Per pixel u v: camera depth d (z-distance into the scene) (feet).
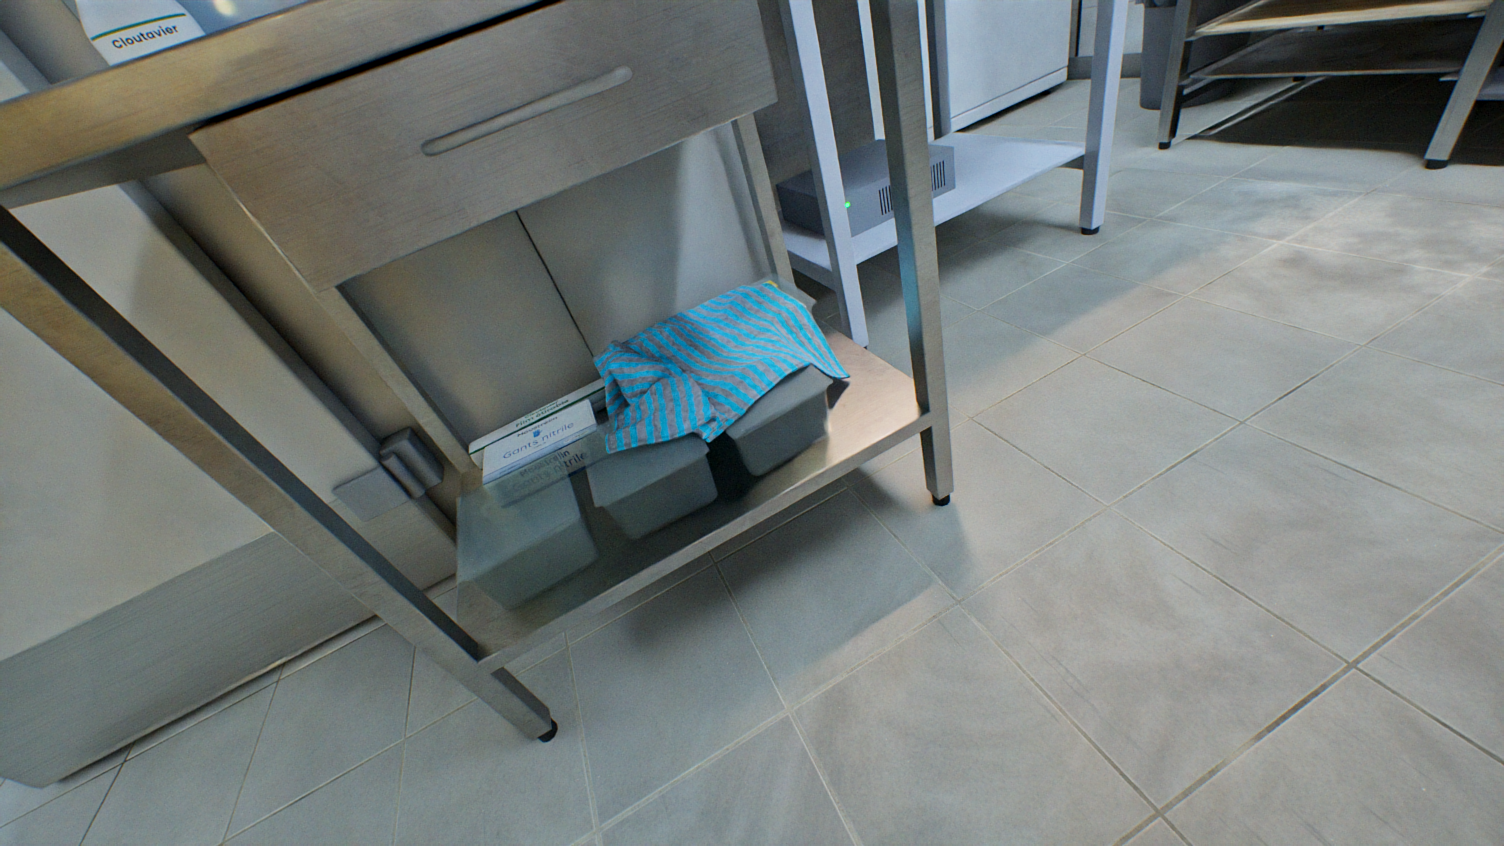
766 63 1.578
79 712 3.280
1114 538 2.700
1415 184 4.177
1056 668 2.330
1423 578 2.195
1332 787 1.816
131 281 2.478
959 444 3.480
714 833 2.228
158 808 3.114
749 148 3.289
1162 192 5.214
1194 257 4.277
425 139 1.351
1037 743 2.145
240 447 1.604
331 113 1.261
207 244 2.716
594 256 3.474
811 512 3.401
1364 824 1.732
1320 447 2.754
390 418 3.446
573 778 2.565
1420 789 1.755
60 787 3.455
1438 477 2.477
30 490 2.689
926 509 3.165
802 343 3.114
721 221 3.693
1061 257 4.844
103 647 3.161
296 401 2.965
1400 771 1.799
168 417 1.481
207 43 1.126
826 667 2.621
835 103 6.402
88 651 3.139
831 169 3.693
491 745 2.816
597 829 2.370
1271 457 2.789
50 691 3.159
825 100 3.460
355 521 3.399
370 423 3.413
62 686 3.173
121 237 2.398
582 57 1.399
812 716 2.468
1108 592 2.509
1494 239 3.502
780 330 3.146
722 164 3.520
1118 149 6.276
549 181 1.500
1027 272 4.817
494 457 3.165
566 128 1.458
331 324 3.083
